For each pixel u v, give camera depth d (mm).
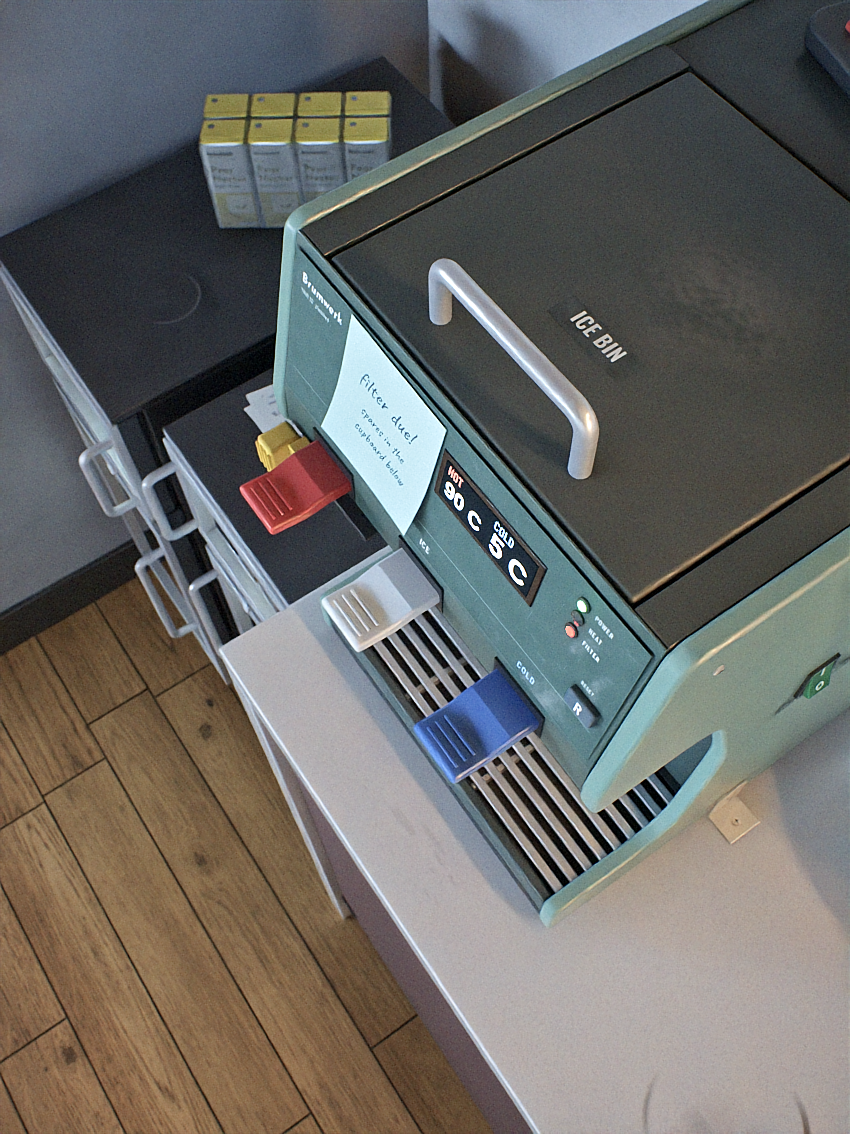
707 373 489
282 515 594
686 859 805
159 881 1738
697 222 531
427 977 1010
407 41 1460
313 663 884
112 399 1169
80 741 1849
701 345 496
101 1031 1638
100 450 1196
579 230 530
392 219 537
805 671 588
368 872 806
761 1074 738
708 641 427
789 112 567
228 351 1195
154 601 1482
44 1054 1626
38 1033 1639
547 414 481
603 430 476
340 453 593
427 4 1434
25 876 1747
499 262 522
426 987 1093
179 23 1249
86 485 1742
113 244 1271
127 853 1760
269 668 883
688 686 439
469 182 550
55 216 1294
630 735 470
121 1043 1630
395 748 850
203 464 1128
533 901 776
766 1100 731
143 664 1911
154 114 1318
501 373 491
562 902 744
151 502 1204
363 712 864
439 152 555
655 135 559
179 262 1256
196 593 1395
